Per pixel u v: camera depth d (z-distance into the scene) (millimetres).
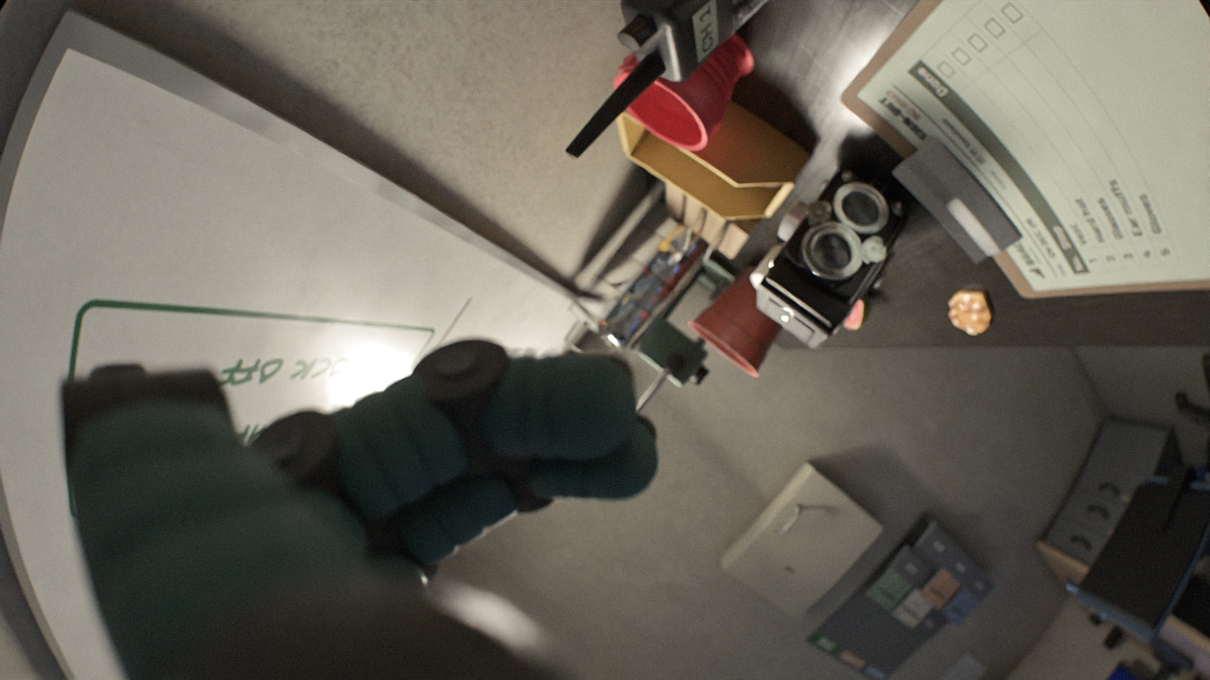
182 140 102
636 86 186
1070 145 110
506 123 318
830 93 249
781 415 1266
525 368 55
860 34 177
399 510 59
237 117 121
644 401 949
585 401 51
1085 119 88
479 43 225
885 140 246
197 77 89
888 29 158
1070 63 73
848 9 165
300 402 303
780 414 1266
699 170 453
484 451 56
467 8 192
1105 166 94
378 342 360
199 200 129
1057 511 1082
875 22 160
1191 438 452
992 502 1148
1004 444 1139
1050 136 119
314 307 256
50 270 64
